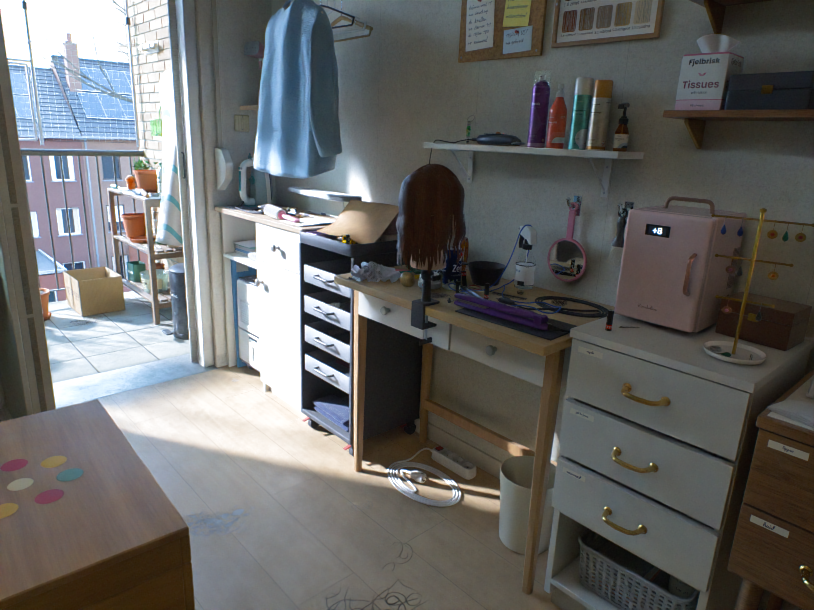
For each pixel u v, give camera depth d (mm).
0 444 593
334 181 2643
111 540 462
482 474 2171
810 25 1256
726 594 1327
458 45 1986
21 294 1597
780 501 1028
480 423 2188
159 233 3144
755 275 1412
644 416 1239
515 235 1931
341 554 1727
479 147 1797
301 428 2455
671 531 1234
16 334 1590
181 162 2804
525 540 1737
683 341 1281
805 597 1022
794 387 1159
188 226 2898
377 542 1784
